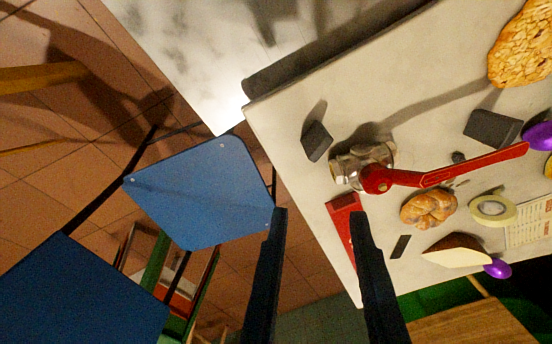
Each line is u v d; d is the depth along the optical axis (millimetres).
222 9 274
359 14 292
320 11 285
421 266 530
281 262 139
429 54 274
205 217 760
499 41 271
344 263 492
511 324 802
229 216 768
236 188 708
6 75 671
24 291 423
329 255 471
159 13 271
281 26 290
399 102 303
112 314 538
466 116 325
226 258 1575
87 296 501
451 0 248
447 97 306
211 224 780
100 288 527
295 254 1631
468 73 292
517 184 411
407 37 261
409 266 525
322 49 309
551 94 322
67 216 1241
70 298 475
